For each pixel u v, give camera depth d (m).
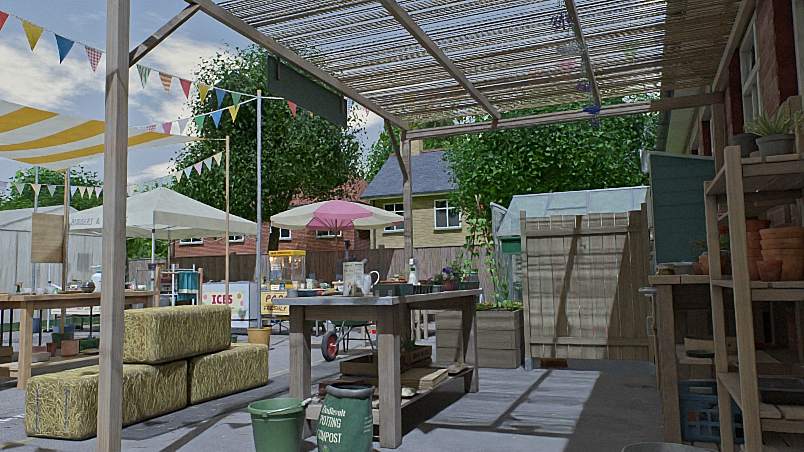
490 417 3.685
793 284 1.703
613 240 5.320
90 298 5.724
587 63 4.177
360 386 2.844
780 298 1.718
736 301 1.753
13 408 4.290
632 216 5.273
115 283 2.573
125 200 2.645
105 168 2.623
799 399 1.772
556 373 5.298
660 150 9.615
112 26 2.668
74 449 3.182
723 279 2.512
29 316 5.149
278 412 2.818
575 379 4.975
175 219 11.038
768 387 1.866
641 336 5.175
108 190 2.606
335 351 6.472
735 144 2.316
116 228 2.592
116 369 2.555
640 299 5.200
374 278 12.308
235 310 9.812
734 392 1.987
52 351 7.406
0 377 5.808
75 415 3.341
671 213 5.150
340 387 2.867
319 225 13.602
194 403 4.236
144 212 10.638
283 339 8.928
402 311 4.741
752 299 1.744
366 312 3.183
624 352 5.219
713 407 2.905
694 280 2.557
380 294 3.115
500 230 8.661
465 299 4.549
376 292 3.123
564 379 4.984
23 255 12.378
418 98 5.147
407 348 4.355
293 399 3.090
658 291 2.620
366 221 13.403
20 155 7.351
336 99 4.693
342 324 6.502
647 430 3.314
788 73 3.031
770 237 1.929
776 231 1.909
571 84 4.859
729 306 3.056
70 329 8.773
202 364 4.305
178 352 4.053
